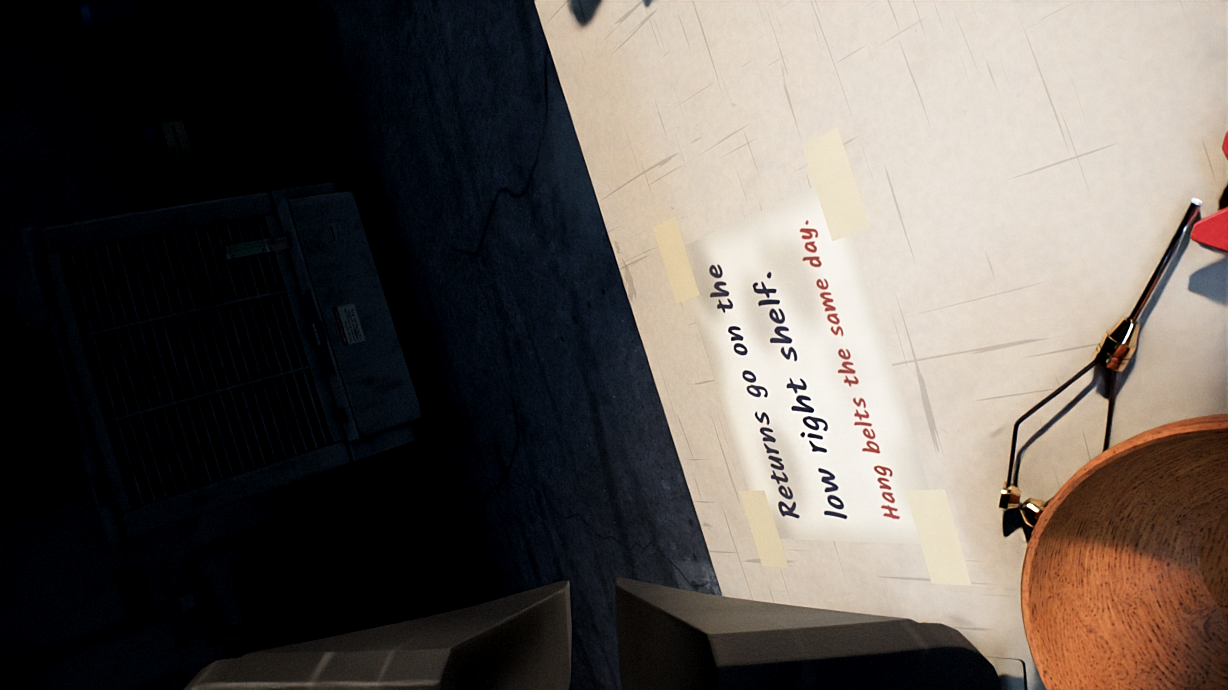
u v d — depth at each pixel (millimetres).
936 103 244
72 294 2372
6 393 2328
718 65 313
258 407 2635
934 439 277
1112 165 206
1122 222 208
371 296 2797
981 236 243
